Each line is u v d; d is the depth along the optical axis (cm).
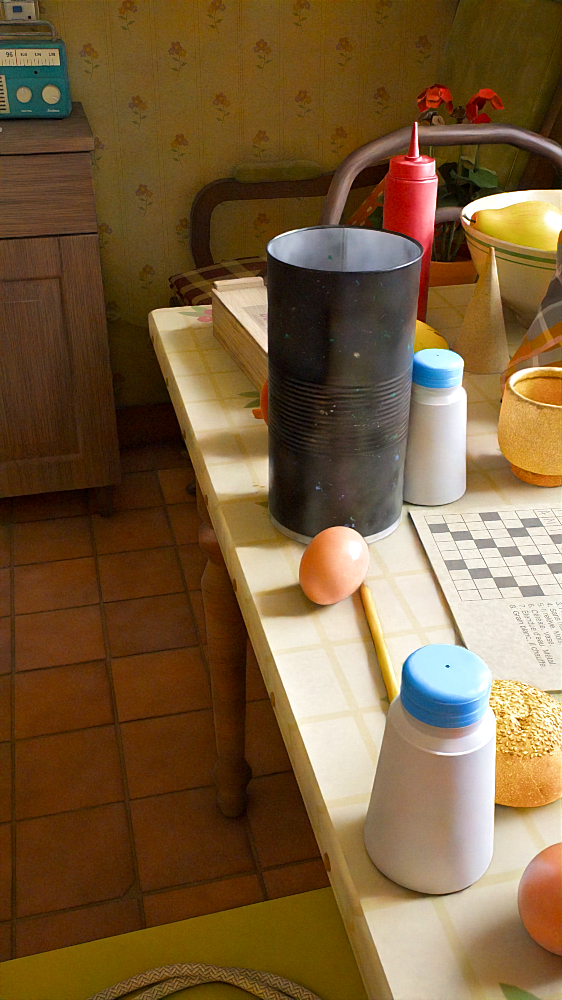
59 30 191.2
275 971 72.9
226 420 85.8
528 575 65.4
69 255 177.2
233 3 196.0
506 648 58.9
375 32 205.1
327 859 47.8
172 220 215.0
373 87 210.7
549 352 85.1
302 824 141.3
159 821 141.7
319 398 62.8
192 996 71.2
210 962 73.5
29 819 142.3
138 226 213.9
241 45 200.2
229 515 72.3
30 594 188.4
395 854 44.3
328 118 211.8
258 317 94.8
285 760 151.9
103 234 213.0
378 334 60.8
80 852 137.0
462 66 187.1
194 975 71.2
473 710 40.6
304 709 54.8
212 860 135.9
